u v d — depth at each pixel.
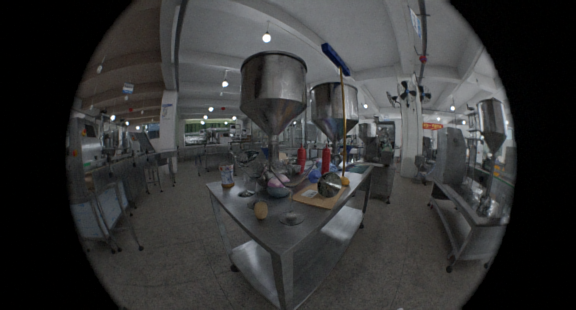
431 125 4.857
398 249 0.749
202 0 0.488
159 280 0.327
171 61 1.614
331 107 0.846
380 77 3.022
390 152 1.185
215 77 3.802
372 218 1.356
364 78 3.436
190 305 0.283
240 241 1.070
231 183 0.601
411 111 2.463
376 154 2.191
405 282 0.395
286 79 0.423
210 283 0.531
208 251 0.850
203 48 2.021
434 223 0.838
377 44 1.902
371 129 1.931
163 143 3.136
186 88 3.470
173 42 1.153
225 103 6.556
